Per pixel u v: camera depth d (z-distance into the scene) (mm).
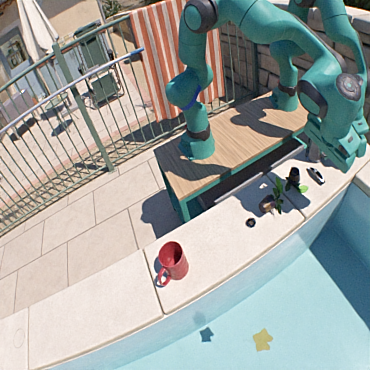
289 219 698
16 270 1494
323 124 501
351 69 1091
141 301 641
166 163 1102
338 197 772
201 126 955
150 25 1445
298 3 668
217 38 1715
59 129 3216
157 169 1876
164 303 622
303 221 697
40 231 1738
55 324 630
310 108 486
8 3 3583
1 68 4396
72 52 4735
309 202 716
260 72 2073
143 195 1711
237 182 1228
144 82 3476
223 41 2521
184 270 645
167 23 1497
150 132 2317
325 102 434
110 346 610
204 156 1047
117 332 586
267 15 441
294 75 1021
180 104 840
